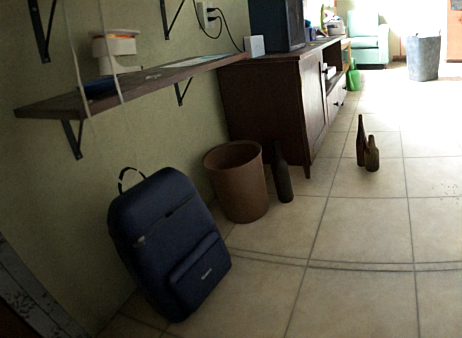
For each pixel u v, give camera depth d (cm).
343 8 405.9
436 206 95.6
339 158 136.1
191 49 92.6
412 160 130.3
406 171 121.1
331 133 166.8
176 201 53.4
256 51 102.1
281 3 100.8
